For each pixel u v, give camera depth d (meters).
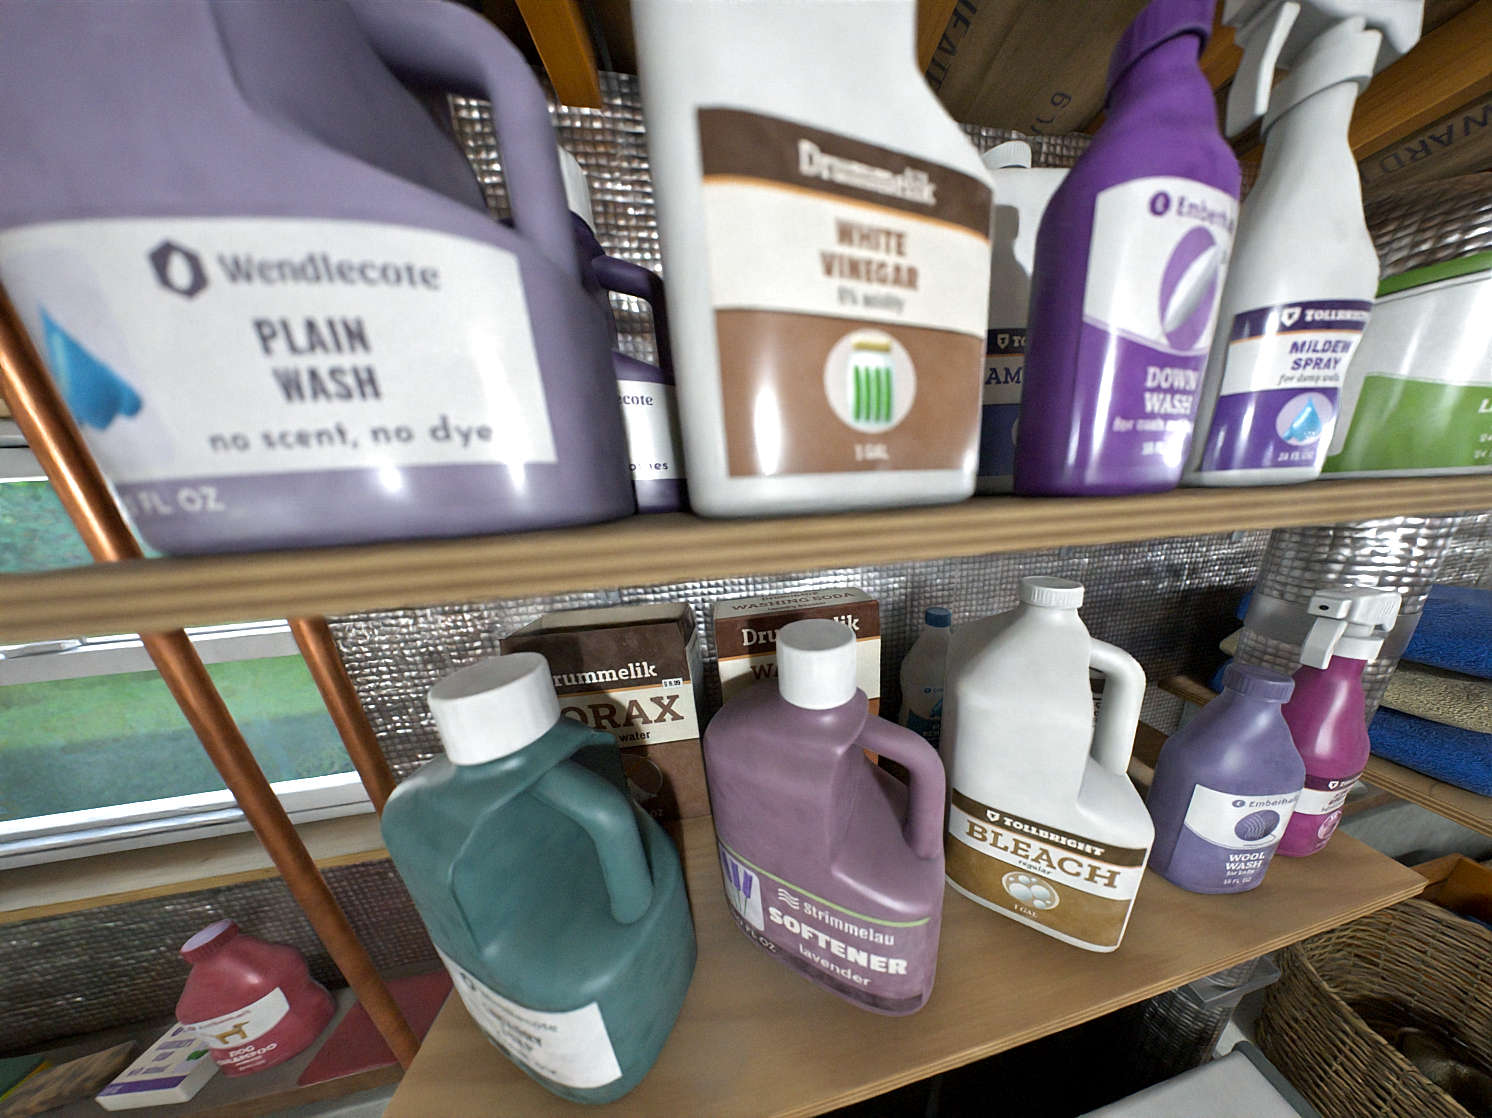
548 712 0.203
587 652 0.318
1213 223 0.135
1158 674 0.587
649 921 0.200
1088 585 0.514
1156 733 0.462
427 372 0.110
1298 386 0.180
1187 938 0.253
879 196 0.112
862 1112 0.571
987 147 0.351
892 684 0.495
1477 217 0.249
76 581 0.080
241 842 0.423
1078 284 0.144
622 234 0.318
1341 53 0.155
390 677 0.375
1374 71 0.167
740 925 0.269
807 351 0.116
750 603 0.380
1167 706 0.613
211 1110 0.360
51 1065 0.386
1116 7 0.261
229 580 0.086
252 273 0.096
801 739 0.208
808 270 0.110
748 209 0.102
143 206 0.090
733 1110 0.192
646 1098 0.197
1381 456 0.217
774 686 0.270
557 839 0.208
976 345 0.138
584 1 0.265
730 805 0.231
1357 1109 0.427
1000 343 0.246
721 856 0.265
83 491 0.188
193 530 0.112
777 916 0.236
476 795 0.174
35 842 0.391
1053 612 0.250
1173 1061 0.509
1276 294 0.171
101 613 0.083
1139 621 0.550
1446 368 0.195
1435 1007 0.528
